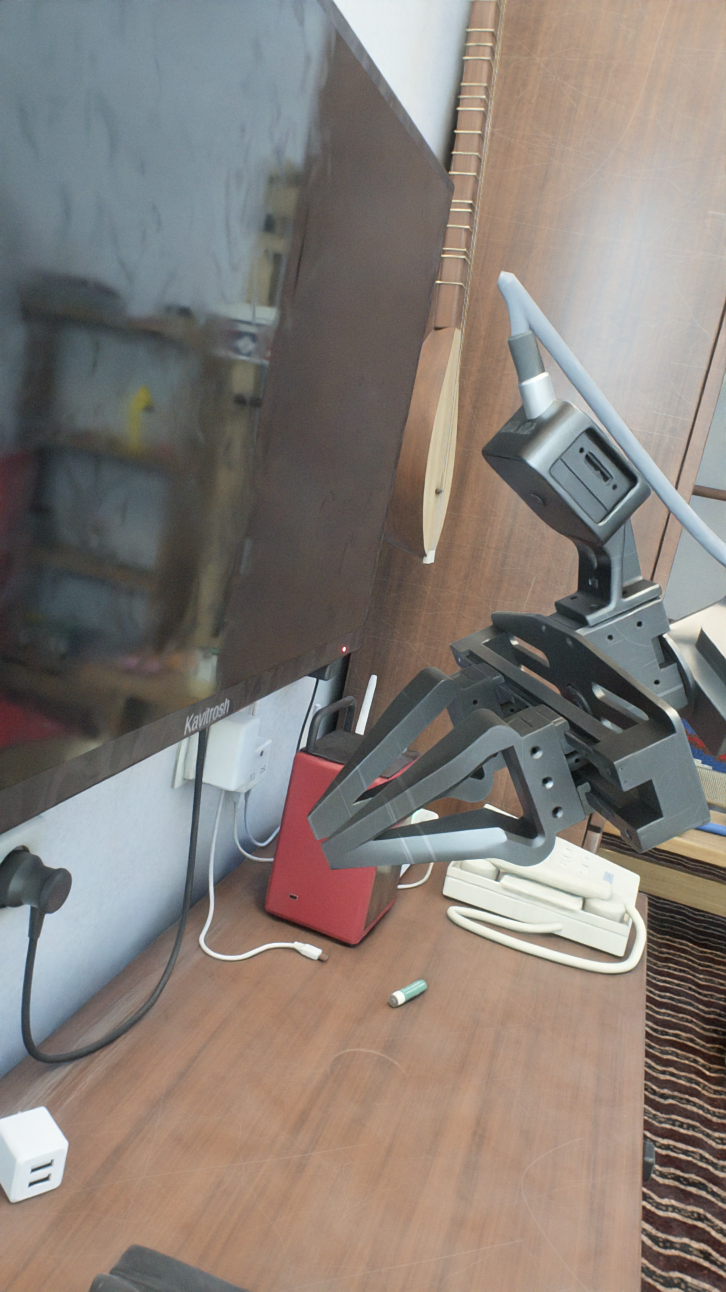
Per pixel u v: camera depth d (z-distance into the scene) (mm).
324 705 1350
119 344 452
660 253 1172
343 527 846
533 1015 904
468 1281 607
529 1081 808
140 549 515
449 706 412
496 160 1207
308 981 882
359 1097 746
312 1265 595
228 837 1105
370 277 758
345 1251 609
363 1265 602
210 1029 789
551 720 350
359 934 946
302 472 717
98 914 839
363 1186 662
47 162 378
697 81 1140
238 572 648
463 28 1210
